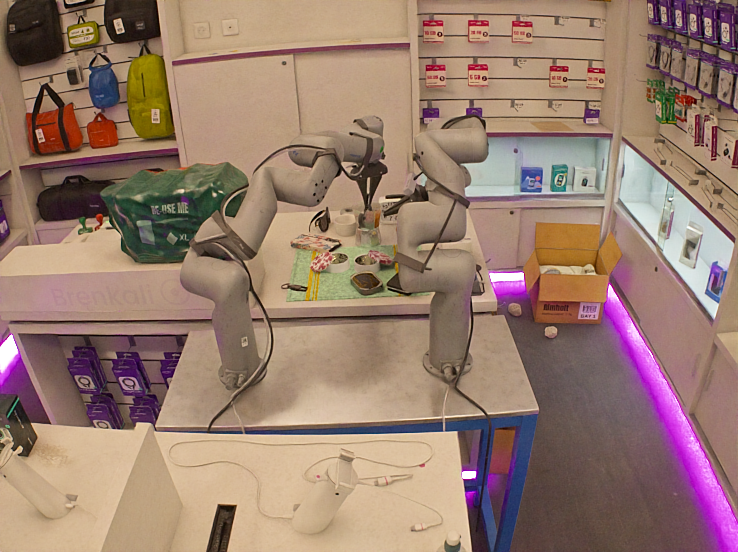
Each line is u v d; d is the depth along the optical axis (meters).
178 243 1.633
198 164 1.702
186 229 1.610
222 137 2.919
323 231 2.109
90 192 3.105
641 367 2.610
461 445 2.124
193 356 1.522
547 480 2.087
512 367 1.421
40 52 2.739
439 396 1.347
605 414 2.365
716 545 1.695
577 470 2.113
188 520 0.977
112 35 2.716
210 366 1.483
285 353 1.520
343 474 0.901
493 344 1.507
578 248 3.053
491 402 1.317
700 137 2.188
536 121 3.035
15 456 0.931
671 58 2.348
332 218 2.222
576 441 2.248
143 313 1.723
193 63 2.721
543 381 2.590
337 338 1.568
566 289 2.846
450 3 2.755
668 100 2.443
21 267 1.713
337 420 1.295
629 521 1.864
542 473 2.120
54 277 1.667
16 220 3.121
